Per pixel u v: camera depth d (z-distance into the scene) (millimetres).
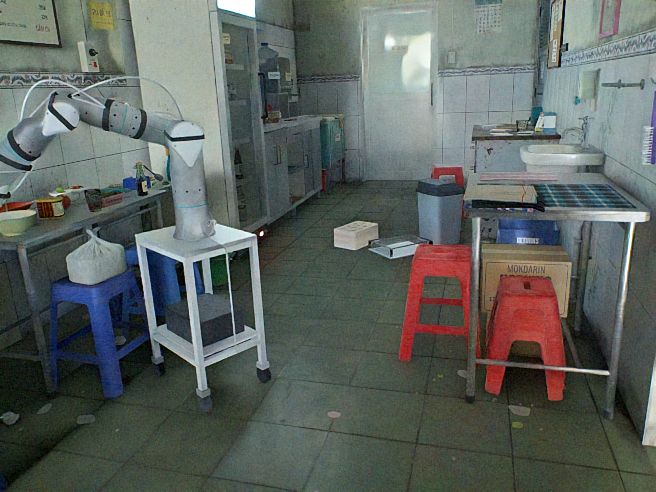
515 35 5737
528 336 1967
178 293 2552
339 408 1983
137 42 3385
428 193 3812
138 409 2029
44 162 2777
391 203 5354
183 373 2276
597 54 2596
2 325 2564
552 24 4250
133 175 3058
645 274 1749
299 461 1706
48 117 1695
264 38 5506
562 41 3749
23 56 2625
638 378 1780
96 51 3056
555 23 4072
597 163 2345
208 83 3333
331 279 3312
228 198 3521
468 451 1718
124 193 2514
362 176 6634
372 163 6625
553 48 4129
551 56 4240
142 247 2095
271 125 4399
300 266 3582
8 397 2152
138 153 3540
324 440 1807
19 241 1907
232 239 1956
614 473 1594
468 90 6020
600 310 2348
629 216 1621
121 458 1758
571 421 1843
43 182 2775
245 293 3146
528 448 1718
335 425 1879
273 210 4362
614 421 1831
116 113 1834
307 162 5198
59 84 2851
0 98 2508
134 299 2712
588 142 2744
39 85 2723
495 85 5930
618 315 1740
